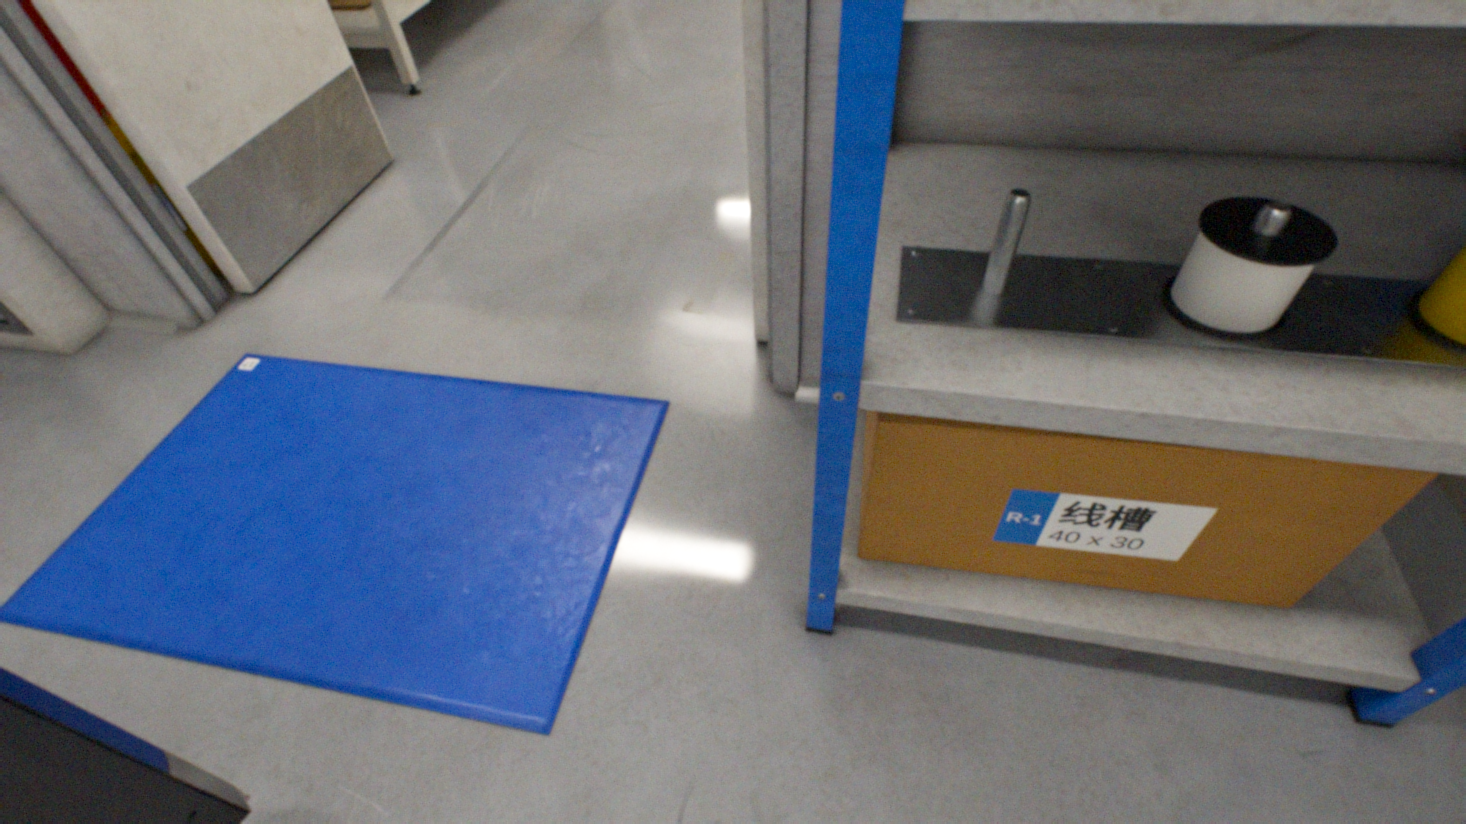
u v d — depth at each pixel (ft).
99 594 3.538
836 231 1.662
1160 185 2.605
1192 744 2.788
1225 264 1.930
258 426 4.271
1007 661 3.053
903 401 2.036
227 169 4.854
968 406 1.998
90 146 4.145
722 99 6.971
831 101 2.924
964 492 2.540
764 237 3.922
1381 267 2.218
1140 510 2.447
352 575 3.526
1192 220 2.446
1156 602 2.774
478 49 8.260
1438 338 1.971
